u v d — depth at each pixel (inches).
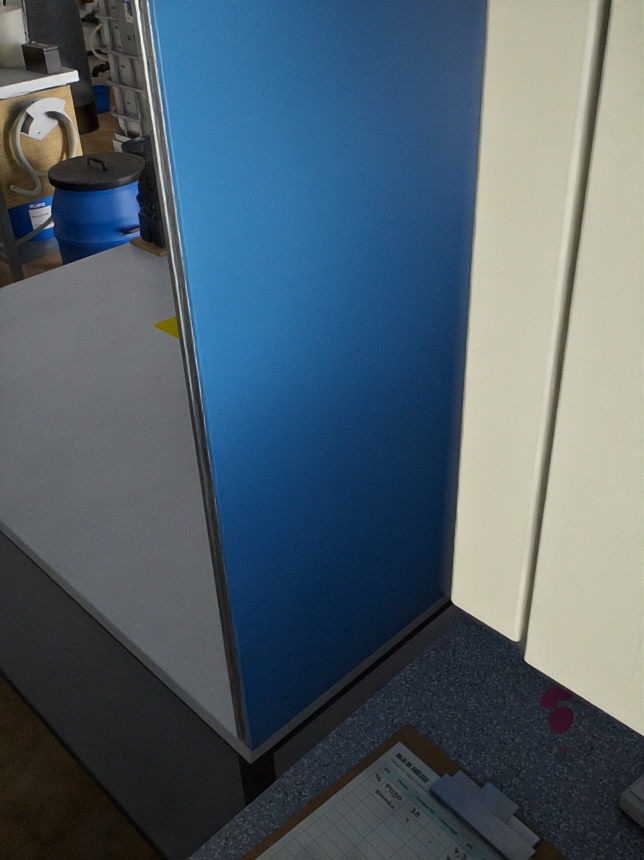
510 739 33.03
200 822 59.48
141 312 72.14
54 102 131.60
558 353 5.59
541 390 5.75
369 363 32.75
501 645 36.78
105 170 125.16
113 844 67.94
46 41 215.46
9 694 80.21
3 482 53.81
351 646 39.95
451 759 32.42
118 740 65.09
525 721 33.66
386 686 35.26
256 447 30.09
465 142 31.71
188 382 27.86
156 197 79.17
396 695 34.88
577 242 5.20
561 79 4.73
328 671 39.36
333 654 39.09
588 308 5.15
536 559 6.62
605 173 4.72
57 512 51.23
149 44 21.99
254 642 34.45
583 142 4.84
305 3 24.37
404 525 39.12
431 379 36.12
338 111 26.79
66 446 56.73
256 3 23.25
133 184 124.80
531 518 6.34
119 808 61.75
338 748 32.98
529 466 6.11
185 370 27.67
